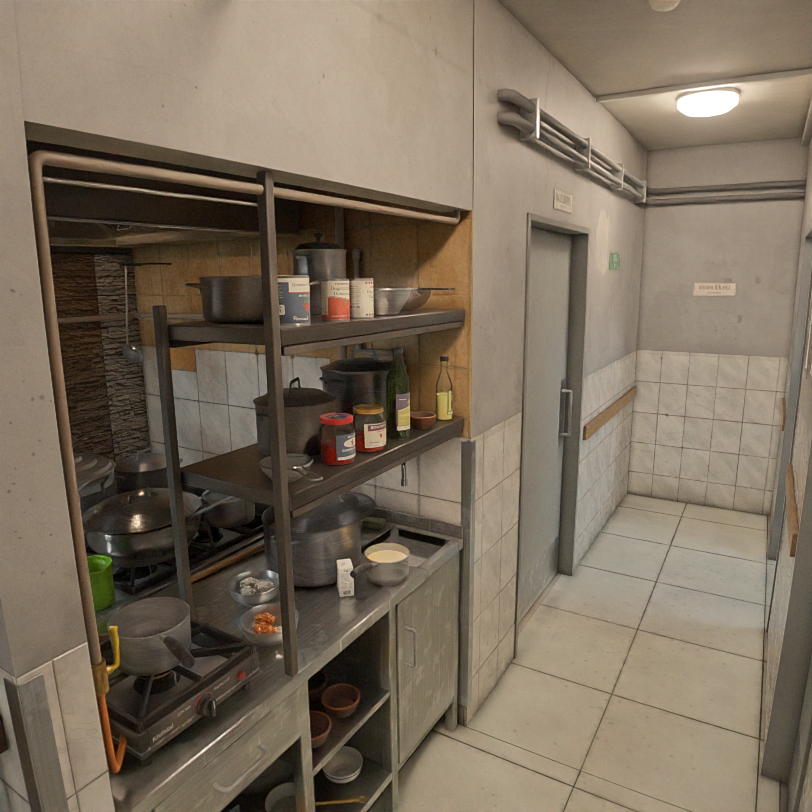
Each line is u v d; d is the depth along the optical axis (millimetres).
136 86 975
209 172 2075
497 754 2347
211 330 1478
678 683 2740
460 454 2289
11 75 807
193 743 1289
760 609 3339
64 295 2805
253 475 1591
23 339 862
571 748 2369
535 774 2244
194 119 1080
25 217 846
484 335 2271
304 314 1466
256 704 1415
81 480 2242
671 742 2381
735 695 2643
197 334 1507
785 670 2092
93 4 896
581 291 3438
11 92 810
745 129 3939
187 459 3144
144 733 1193
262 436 1768
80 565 1004
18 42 812
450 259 2169
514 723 2516
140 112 987
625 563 3935
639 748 2356
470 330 2178
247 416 2852
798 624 2046
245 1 1149
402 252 2266
